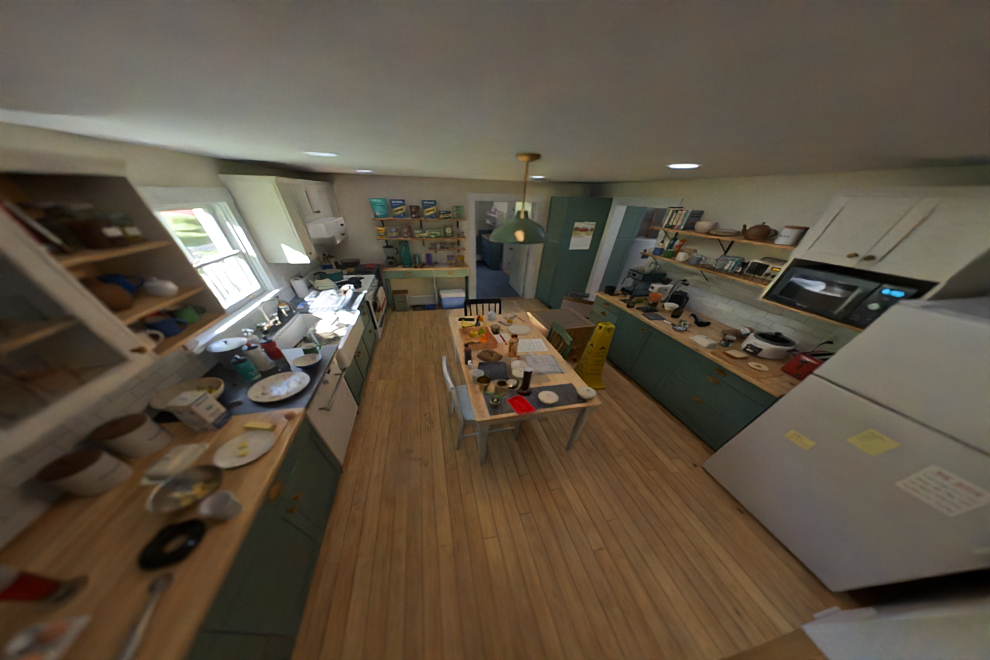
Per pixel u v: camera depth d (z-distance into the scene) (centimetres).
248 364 146.8
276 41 36.6
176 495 93.9
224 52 40.0
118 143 127.4
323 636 116.6
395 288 439.2
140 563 76.3
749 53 36.2
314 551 133.0
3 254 66.1
